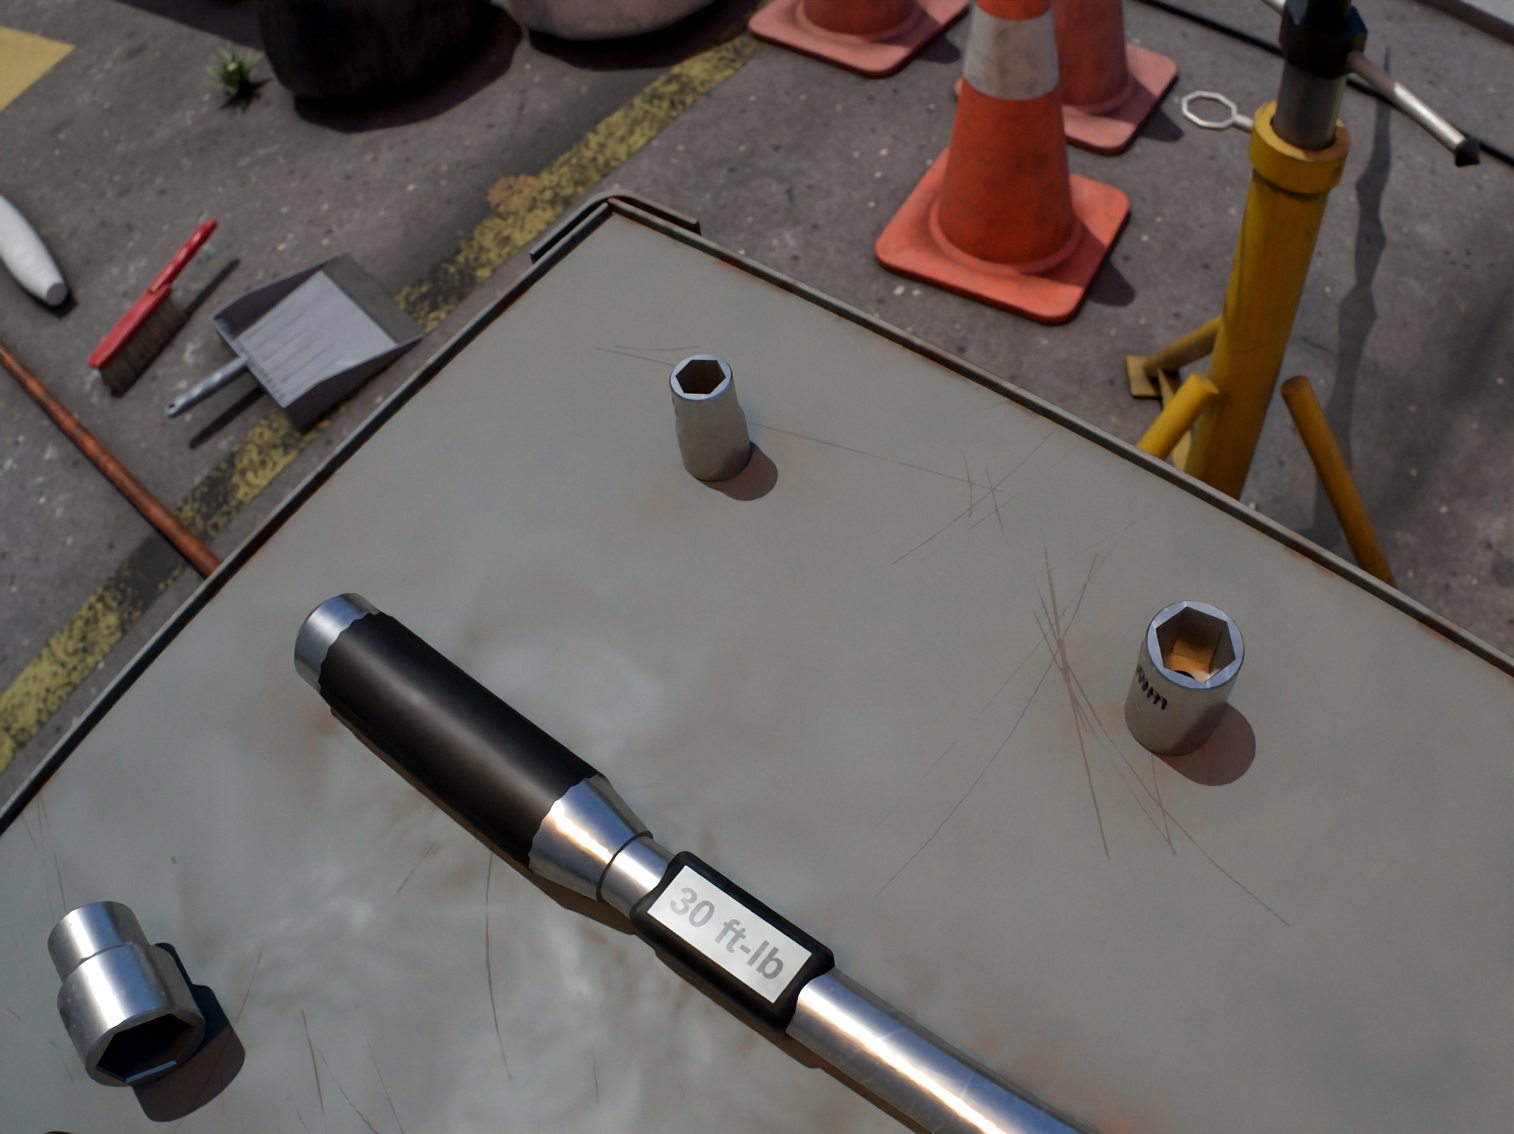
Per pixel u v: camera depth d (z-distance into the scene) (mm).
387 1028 336
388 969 346
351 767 381
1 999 344
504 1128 319
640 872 328
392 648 364
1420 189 1618
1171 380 1355
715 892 322
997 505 412
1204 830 348
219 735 391
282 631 410
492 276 1648
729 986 311
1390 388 1430
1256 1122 302
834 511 416
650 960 343
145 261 1766
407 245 1703
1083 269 1540
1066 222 1533
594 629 400
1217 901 336
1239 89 1754
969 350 1506
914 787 364
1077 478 415
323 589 418
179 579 1431
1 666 1388
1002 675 380
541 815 333
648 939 327
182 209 1824
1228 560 394
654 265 485
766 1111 318
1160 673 331
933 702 377
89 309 1724
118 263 1774
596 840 331
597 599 406
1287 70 770
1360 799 347
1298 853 341
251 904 359
